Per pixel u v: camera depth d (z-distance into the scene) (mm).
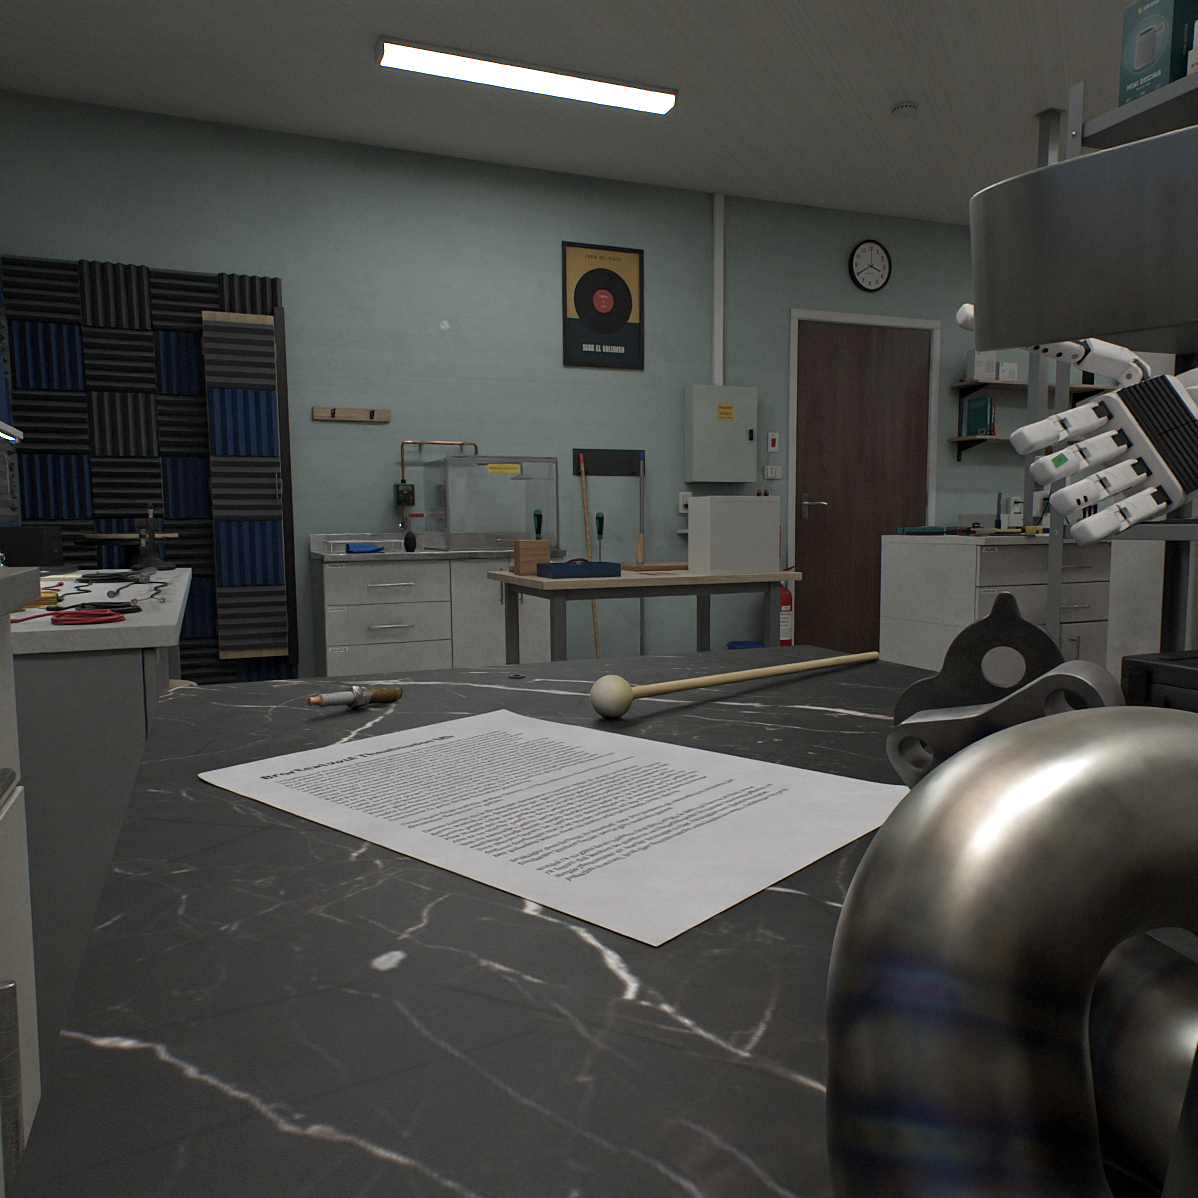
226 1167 195
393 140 4501
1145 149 66
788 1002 258
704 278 5273
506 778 480
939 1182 130
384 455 4698
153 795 459
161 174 4236
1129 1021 185
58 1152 201
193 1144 203
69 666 1295
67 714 1299
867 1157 137
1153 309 68
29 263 4053
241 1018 253
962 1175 129
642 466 5144
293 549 4497
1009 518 5689
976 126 4415
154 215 4238
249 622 4384
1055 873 145
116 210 4183
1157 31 1840
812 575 5712
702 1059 231
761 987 266
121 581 2271
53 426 4122
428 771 495
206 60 3734
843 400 5688
